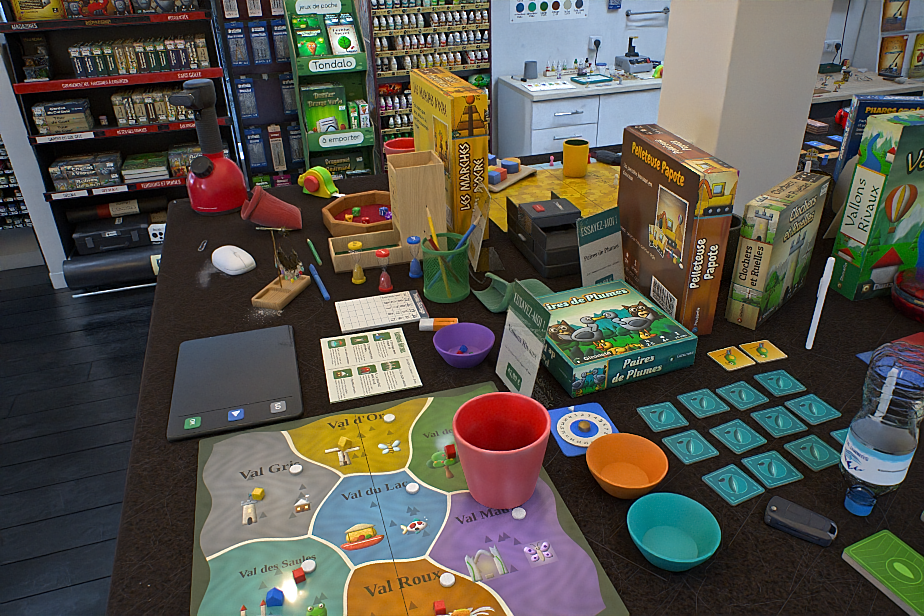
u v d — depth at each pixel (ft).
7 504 7.787
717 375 3.215
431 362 3.375
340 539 2.411
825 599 2.156
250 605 2.186
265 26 11.085
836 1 15.004
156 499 2.614
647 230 3.682
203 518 2.514
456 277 3.833
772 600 2.158
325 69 10.364
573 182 5.589
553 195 4.609
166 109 11.420
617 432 2.869
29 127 10.921
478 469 2.395
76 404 9.404
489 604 2.166
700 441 2.806
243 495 2.611
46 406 9.380
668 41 4.398
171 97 4.705
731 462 2.704
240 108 11.562
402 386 3.192
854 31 15.505
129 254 11.820
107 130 11.220
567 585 2.219
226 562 2.337
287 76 11.545
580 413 2.974
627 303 3.489
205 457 2.804
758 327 3.576
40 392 9.668
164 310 3.909
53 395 9.598
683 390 3.121
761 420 2.911
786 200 3.349
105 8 10.844
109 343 10.771
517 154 13.124
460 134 4.250
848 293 3.804
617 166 5.915
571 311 3.433
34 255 13.269
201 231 4.916
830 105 13.383
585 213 4.998
